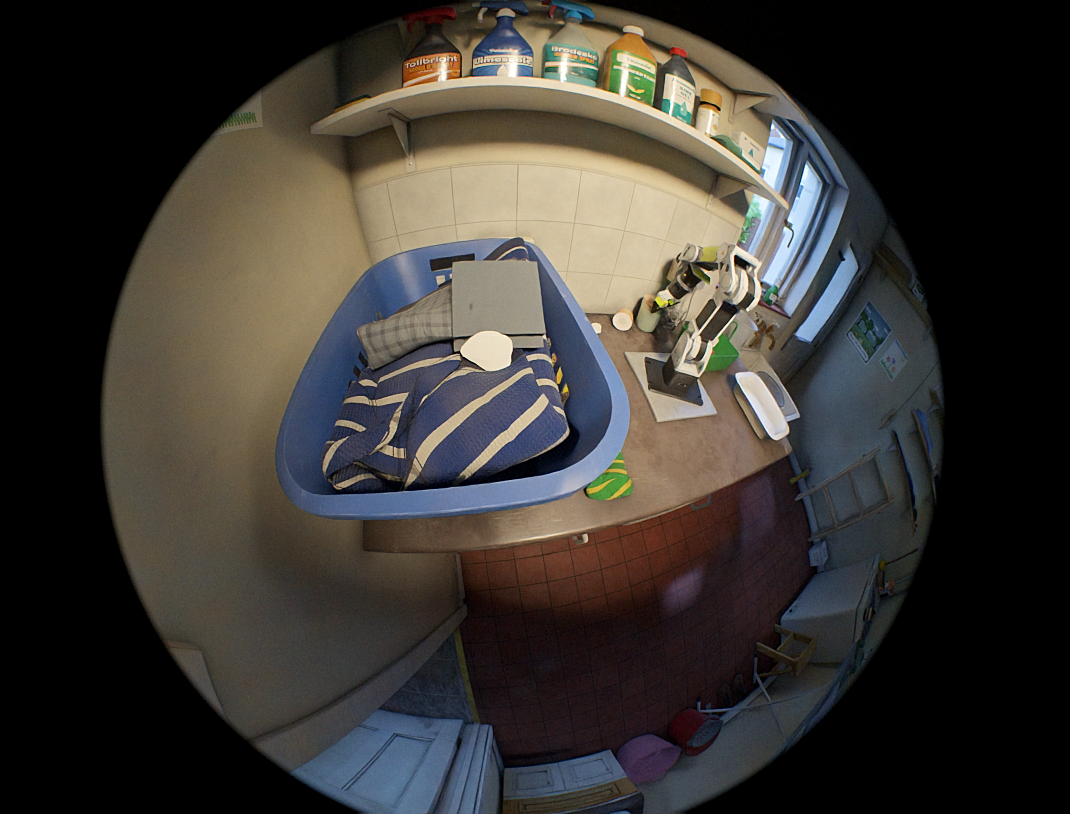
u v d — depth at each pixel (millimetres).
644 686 677
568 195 410
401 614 415
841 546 570
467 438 246
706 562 1073
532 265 295
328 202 227
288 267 193
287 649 97
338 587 254
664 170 319
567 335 304
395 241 443
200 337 73
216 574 60
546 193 404
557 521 406
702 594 962
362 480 202
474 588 1043
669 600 975
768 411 551
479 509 161
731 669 581
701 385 587
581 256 567
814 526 980
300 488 152
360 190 295
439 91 96
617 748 391
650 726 467
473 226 460
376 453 236
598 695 682
